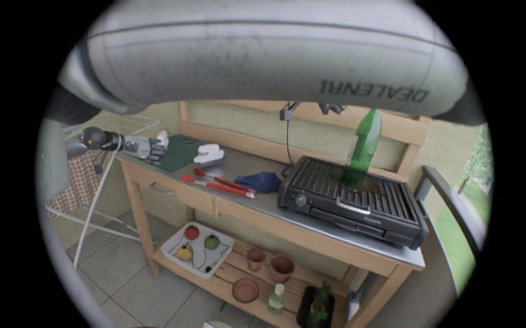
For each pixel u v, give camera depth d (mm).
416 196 768
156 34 95
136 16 91
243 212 673
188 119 1127
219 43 98
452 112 116
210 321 748
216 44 98
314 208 568
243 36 96
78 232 1329
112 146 584
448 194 541
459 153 689
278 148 922
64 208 853
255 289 1031
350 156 617
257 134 1016
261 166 885
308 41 95
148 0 89
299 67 105
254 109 970
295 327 893
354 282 1142
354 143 598
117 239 1435
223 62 105
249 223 682
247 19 92
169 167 769
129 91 120
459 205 488
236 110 1010
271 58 102
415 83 102
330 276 1197
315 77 109
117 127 1438
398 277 529
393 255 495
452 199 515
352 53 96
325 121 793
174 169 760
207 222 1461
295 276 1153
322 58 100
